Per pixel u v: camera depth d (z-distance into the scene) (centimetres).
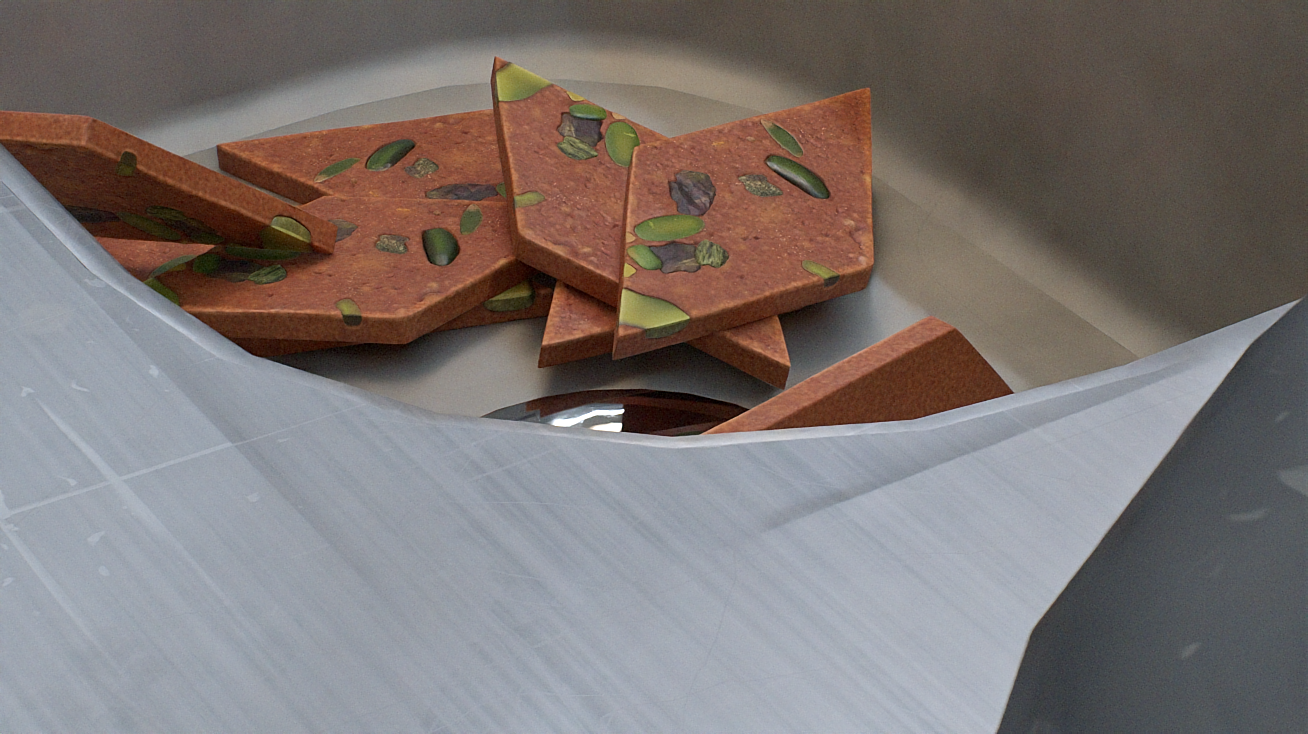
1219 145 53.0
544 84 57.9
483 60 63.8
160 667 26.4
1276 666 11.0
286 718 25.8
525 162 56.1
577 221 55.1
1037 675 12.0
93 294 31.4
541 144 56.5
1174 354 30.0
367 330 54.4
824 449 28.8
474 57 63.8
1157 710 11.2
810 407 46.1
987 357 54.6
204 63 61.8
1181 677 11.2
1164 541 11.7
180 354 30.4
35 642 26.7
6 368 30.3
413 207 57.4
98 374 30.1
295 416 29.5
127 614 27.0
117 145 53.2
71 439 29.2
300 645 26.6
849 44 61.0
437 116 61.2
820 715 25.6
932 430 29.0
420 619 26.9
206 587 27.3
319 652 26.5
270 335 54.6
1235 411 12.0
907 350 47.1
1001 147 57.7
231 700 26.0
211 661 26.5
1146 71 54.2
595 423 53.1
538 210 55.1
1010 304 56.0
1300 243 51.8
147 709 26.0
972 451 28.7
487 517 28.1
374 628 26.8
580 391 53.9
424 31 63.7
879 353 47.1
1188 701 11.1
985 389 48.7
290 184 59.6
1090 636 11.6
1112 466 28.3
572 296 54.5
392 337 54.4
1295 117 51.4
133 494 28.5
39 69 60.2
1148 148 54.4
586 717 25.7
